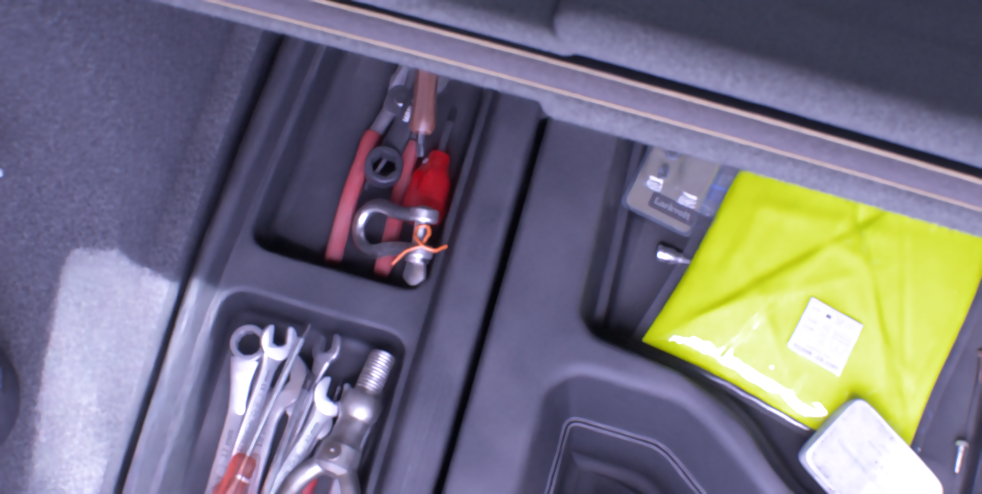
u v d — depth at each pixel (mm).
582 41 763
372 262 1132
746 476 1039
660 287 1140
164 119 1016
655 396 1055
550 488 1104
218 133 1094
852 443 1066
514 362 1055
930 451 1105
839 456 1063
